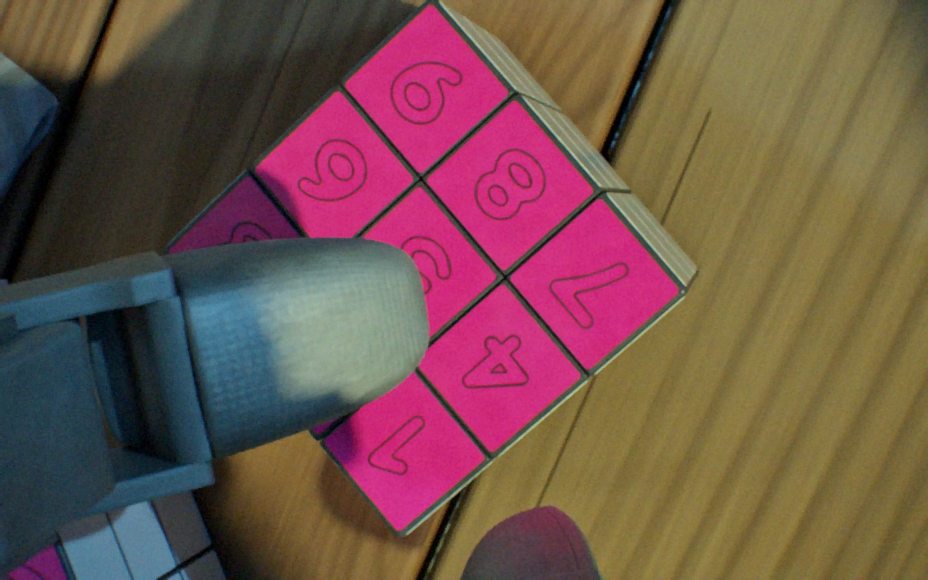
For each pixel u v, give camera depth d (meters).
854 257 0.261
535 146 0.214
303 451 0.283
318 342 0.174
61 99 0.290
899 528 0.262
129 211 0.288
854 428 0.263
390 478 0.220
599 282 0.213
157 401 0.172
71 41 0.288
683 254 0.258
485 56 0.215
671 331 0.268
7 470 0.146
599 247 0.213
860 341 0.262
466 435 0.218
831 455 0.264
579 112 0.270
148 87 0.286
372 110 0.218
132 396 0.179
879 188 0.260
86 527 0.242
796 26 0.261
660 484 0.270
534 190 0.214
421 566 0.284
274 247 0.179
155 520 0.267
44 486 0.151
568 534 0.152
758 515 0.267
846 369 0.262
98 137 0.288
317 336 0.174
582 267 0.213
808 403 0.264
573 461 0.273
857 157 0.260
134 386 0.179
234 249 0.179
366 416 0.221
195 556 0.279
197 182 0.284
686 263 0.247
